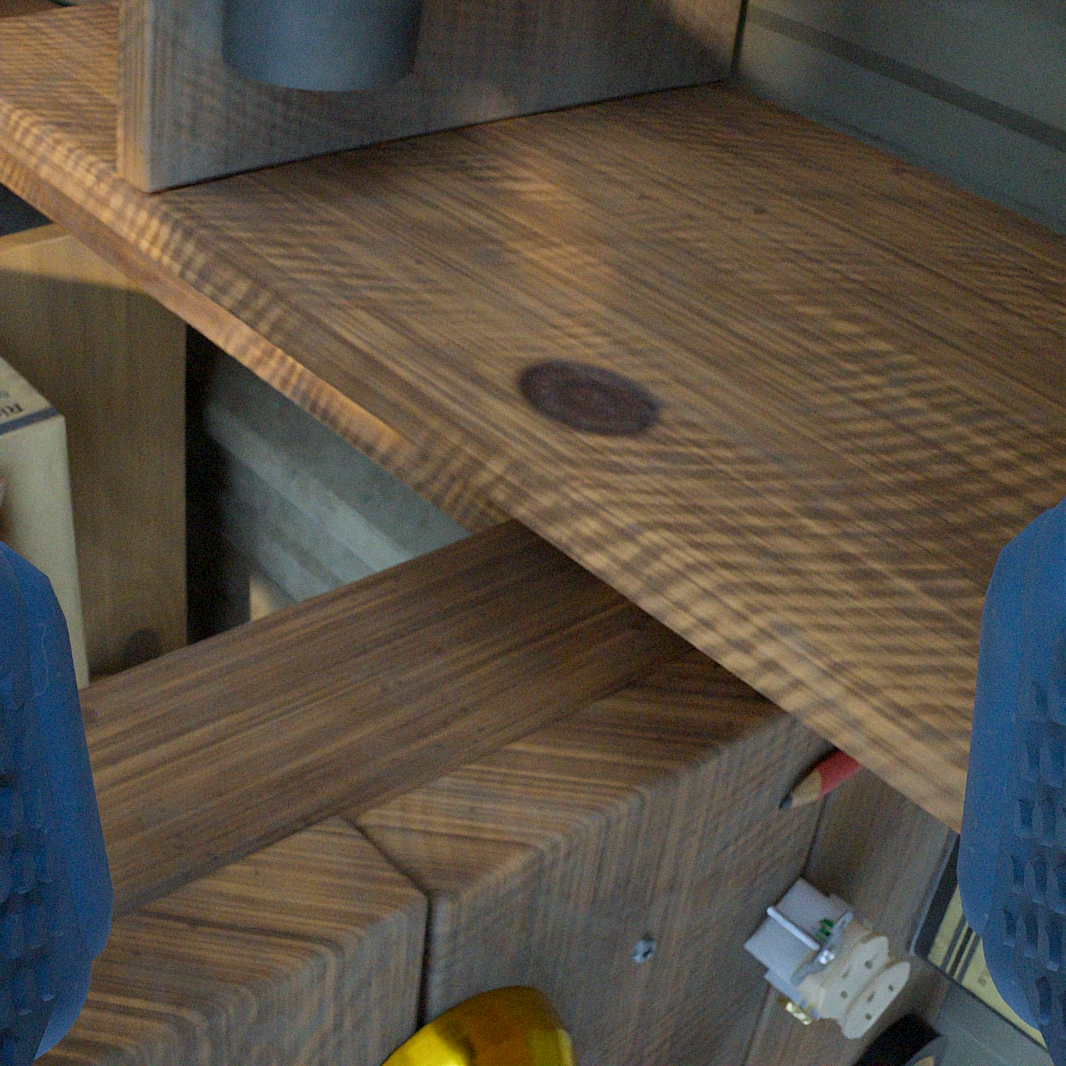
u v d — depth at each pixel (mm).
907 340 485
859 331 486
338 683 468
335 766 438
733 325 479
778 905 530
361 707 460
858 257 535
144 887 392
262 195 526
